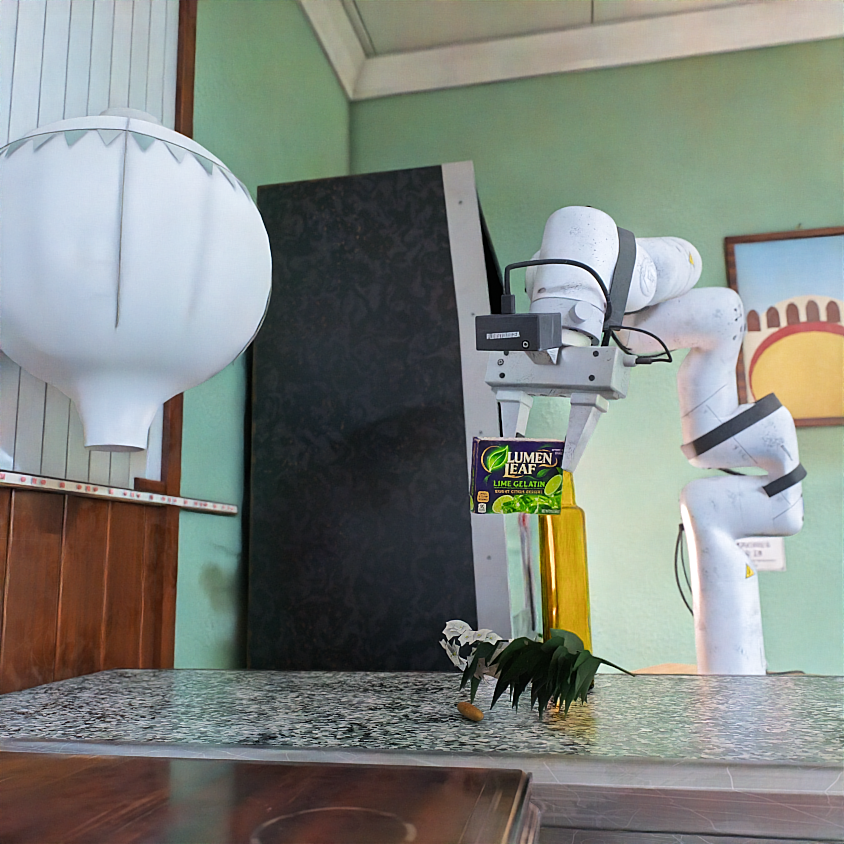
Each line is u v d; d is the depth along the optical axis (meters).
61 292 0.683
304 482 1.416
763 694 0.769
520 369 0.804
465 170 1.451
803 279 1.995
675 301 1.158
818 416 1.936
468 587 1.329
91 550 1.014
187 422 1.280
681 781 0.512
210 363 0.793
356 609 1.360
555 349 0.774
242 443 1.485
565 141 2.185
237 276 0.754
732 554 1.184
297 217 1.504
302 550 1.396
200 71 1.389
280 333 1.472
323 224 1.491
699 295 1.143
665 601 1.941
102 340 0.709
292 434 1.435
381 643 1.342
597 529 2.001
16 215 0.678
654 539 1.970
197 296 0.725
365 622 1.353
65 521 0.967
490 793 0.475
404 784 0.497
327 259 1.478
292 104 1.853
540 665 0.665
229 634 1.391
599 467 2.024
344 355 1.440
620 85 2.180
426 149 2.264
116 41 1.130
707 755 0.537
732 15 2.092
